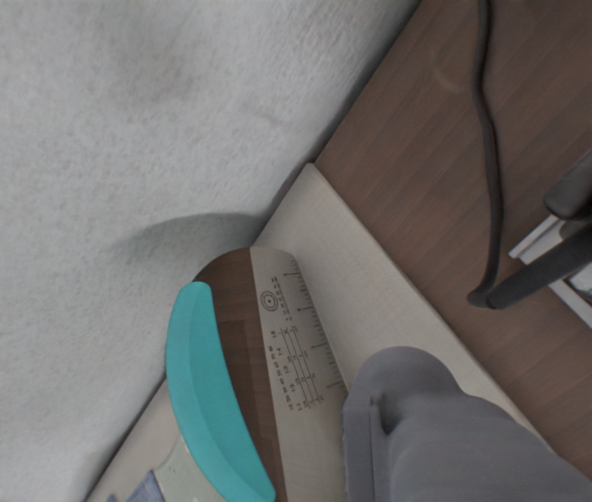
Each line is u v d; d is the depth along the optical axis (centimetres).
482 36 28.0
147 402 63.8
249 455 26.8
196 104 29.9
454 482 5.8
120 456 68.3
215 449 25.8
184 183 34.9
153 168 32.1
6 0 20.3
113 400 57.5
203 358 28.0
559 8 25.7
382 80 34.3
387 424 10.3
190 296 29.8
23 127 25.0
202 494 51.6
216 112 31.3
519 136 27.4
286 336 34.7
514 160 27.7
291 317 36.0
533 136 26.9
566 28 25.5
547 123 26.3
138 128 29.0
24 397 45.9
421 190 32.2
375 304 34.0
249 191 39.9
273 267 37.5
